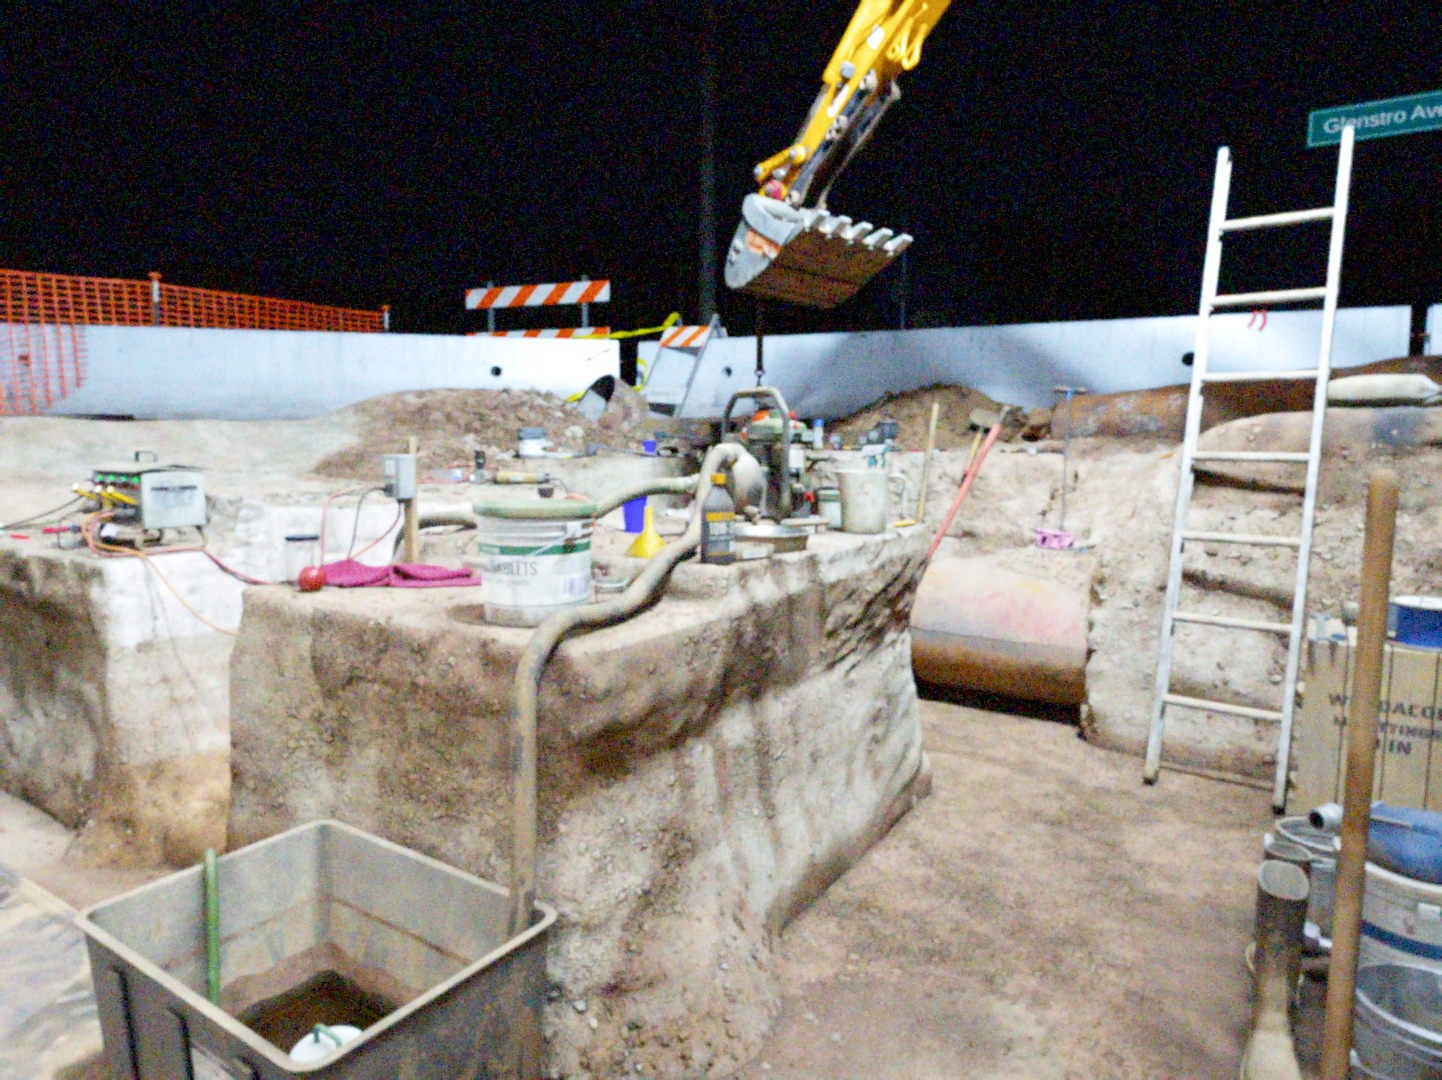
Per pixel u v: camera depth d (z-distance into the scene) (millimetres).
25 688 3199
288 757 2176
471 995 1444
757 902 2181
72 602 2794
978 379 7361
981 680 4062
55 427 4972
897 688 2912
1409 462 3094
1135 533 3529
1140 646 3542
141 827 2609
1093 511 4771
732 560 2094
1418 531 3084
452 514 2560
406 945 1829
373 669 1969
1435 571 3079
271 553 3081
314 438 6023
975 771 3381
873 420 6953
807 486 2761
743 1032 1832
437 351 8246
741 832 2191
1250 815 2998
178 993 1366
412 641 1889
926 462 5787
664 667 1832
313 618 2084
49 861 2633
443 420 6588
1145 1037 1884
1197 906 2413
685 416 8363
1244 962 2157
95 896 2435
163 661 2803
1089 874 2585
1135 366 6858
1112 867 2629
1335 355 6309
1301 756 2487
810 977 2089
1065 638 3771
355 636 1996
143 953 1674
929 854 2706
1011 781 3280
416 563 2553
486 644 1771
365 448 5813
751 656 2159
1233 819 2965
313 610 2089
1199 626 3417
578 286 9549
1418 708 2334
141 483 2844
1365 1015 1623
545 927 1557
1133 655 3555
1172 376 6749
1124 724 3566
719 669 2006
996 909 2392
